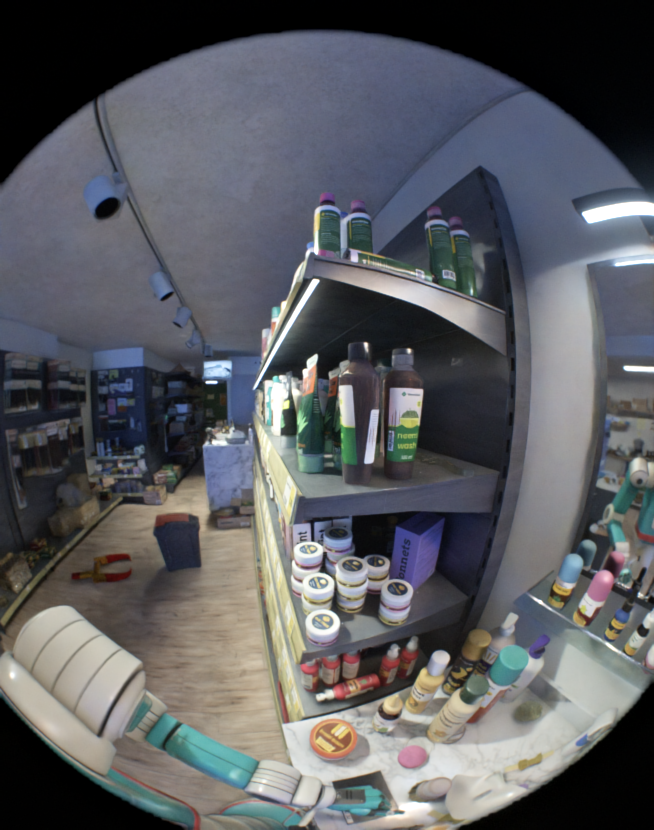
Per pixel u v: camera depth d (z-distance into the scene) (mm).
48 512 1786
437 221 327
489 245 358
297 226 1048
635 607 150
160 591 1663
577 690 179
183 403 4870
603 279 209
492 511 425
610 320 222
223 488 3199
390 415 365
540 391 404
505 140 241
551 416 384
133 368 3318
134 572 1818
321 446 414
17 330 1240
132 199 597
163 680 904
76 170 285
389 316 458
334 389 562
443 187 518
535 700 252
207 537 2623
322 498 312
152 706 162
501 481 409
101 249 882
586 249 225
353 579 429
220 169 598
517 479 411
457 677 345
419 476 395
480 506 412
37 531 1542
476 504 407
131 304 1752
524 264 375
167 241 1017
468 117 271
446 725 233
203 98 235
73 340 2300
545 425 398
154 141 354
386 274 294
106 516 2749
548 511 386
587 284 253
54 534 1793
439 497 374
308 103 329
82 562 1728
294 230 1083
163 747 125
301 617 437
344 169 649
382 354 818
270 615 1079
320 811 112
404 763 205
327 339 684
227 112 325
